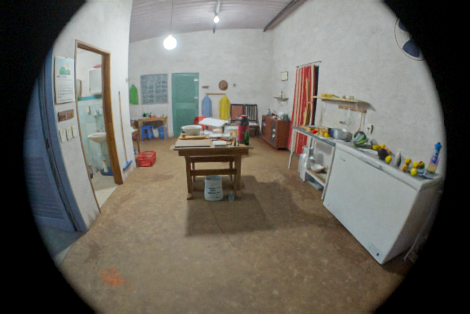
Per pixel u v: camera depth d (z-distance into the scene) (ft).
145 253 4.725
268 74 18.774
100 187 8.160
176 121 18.930
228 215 6.940
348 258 4.510
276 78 17.596
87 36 4.630
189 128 8.686
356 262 4.288
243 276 4.261
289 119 15.332
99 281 3.353
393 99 5.378
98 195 7.421
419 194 2.979
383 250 3.806
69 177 4.450
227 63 17.779
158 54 16.307
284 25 14.328
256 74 18.595
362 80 6.950
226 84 18.427
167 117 18.575
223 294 3.698
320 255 4.818
